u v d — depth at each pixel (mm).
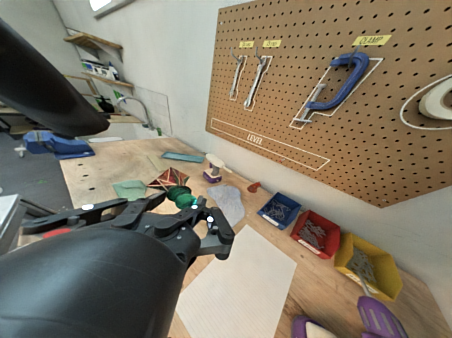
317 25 287
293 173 527
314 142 404
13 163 1363
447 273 364
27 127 1862
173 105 867
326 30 282
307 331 229
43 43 1579
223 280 301
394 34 234
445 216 314
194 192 541
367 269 394
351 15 253
